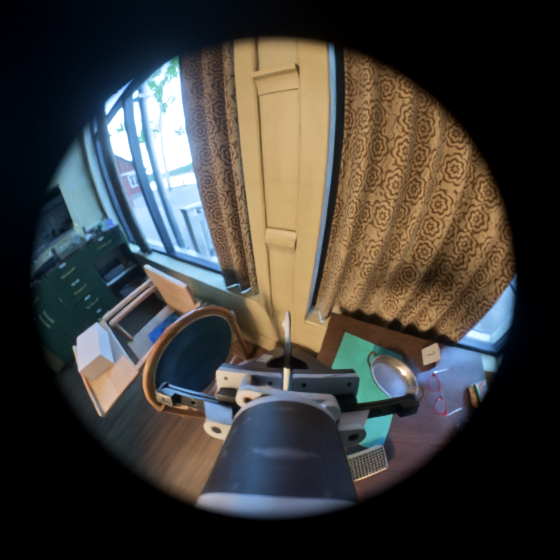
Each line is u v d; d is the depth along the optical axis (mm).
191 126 410
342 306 648
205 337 465
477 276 304
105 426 578
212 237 713
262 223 502
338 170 401
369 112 224
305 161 333
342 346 454
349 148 328
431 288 405
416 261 401
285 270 601
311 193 381
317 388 85
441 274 363
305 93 228
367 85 182
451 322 410
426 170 246
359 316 644
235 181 489
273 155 364
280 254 564
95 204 1144
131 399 809
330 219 507
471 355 326
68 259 808
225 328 555
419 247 382
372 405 74
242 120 323
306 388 85
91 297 1072
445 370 326
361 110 239
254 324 1025
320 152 310
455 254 307
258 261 630
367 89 189
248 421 52
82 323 992
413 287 433
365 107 222
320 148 304
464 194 239
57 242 843
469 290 338
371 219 408
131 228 1161
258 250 591
